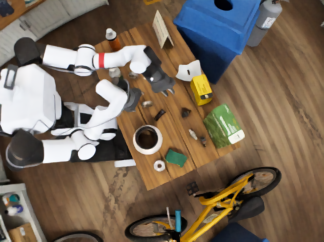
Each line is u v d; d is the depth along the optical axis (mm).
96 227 1850
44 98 690
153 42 1182
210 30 1123
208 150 1117
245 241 1271
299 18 1842
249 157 1795
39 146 688
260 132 1802
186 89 1150
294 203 1727
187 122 1135
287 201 1735
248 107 1825
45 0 1503
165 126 1142
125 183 1859
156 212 1823
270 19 1365
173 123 1140
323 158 1728
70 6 1776
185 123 1135
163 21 1132
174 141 1133
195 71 1148
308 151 1748
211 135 1093
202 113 1132
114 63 809
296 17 1846
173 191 1825
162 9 1957
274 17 1329
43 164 1929
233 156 1807
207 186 1807
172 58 1166
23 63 656
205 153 1117
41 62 732
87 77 1955
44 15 1701
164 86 913
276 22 1859
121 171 1868
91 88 1943
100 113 779
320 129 1750
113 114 781
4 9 1398
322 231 1671
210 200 1474
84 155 822
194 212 1800
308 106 1776
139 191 1846
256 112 1817
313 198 1710
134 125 1154
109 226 1843
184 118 1137
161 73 852
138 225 1672
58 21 1885
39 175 1925
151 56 769
